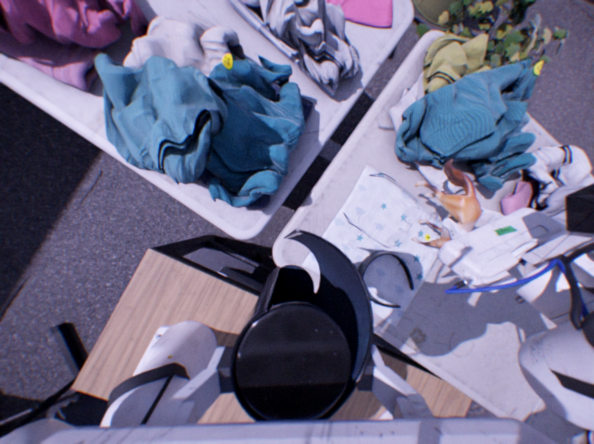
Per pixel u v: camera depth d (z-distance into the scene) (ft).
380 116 1.724
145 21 1.390
